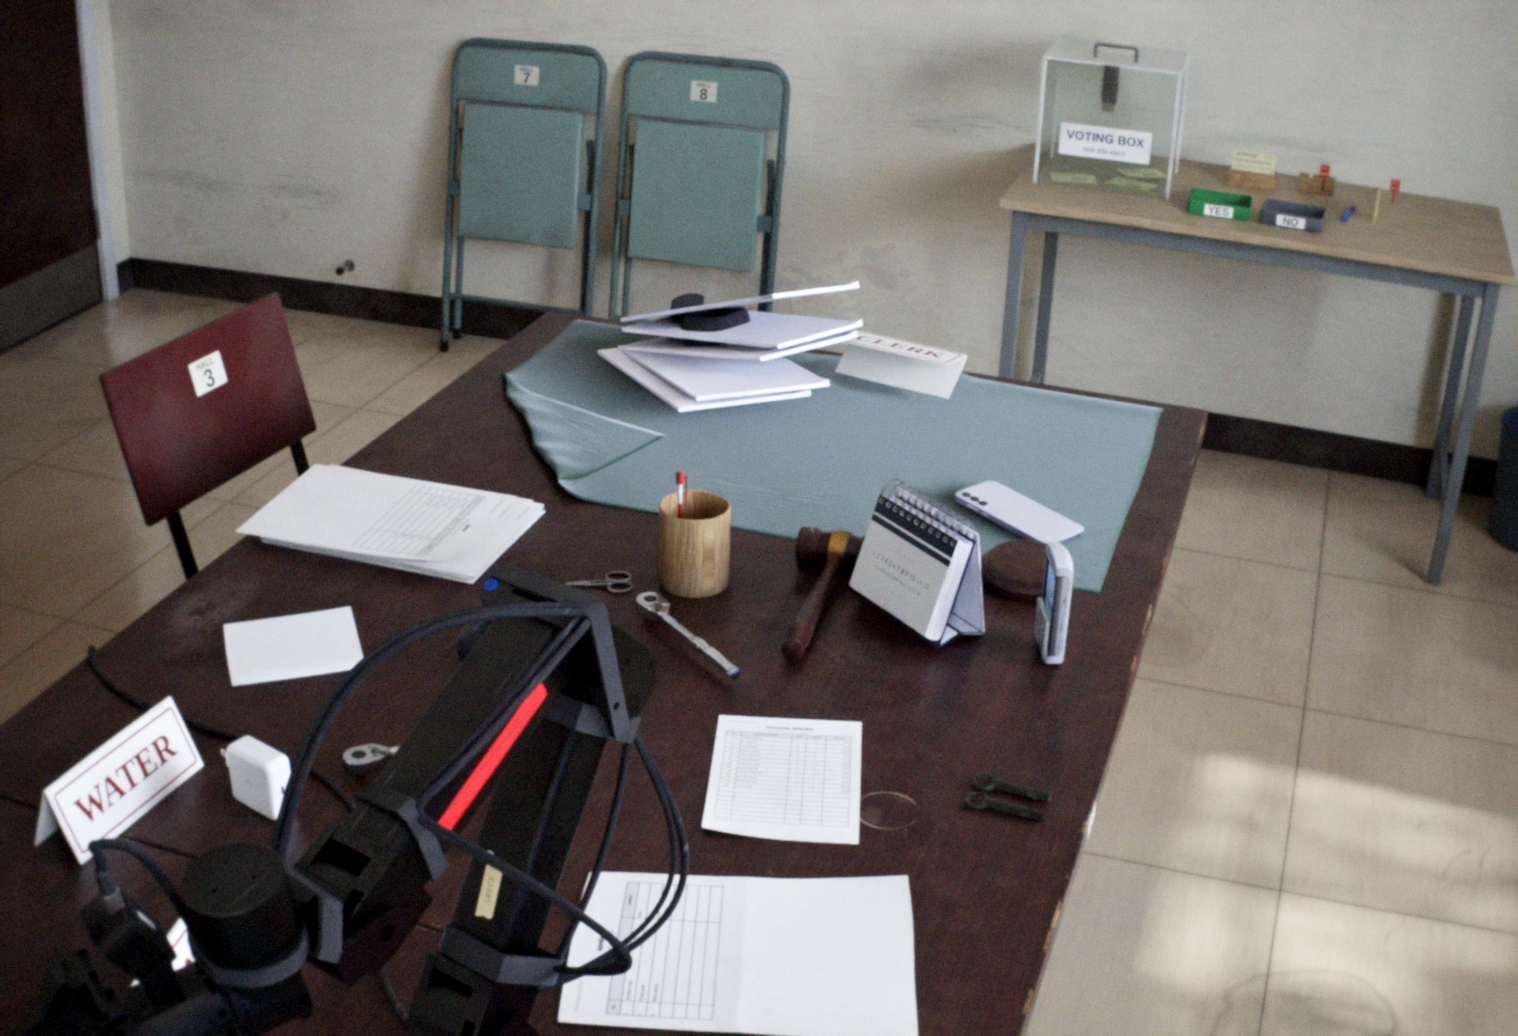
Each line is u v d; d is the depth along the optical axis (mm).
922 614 1959
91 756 1591
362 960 1032
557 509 2268
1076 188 3812
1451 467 3651
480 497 2253
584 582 2084
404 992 1432
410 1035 1385
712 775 1739
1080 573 2151
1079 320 4382
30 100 4677
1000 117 4230
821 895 1570
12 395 4503
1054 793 1728
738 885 1580
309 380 4635
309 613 1960
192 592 2036
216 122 4963
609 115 4562
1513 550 3928
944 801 1712
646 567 2132
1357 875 2821
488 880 1196
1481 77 3805
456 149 4685
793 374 2589
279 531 2150
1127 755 3141
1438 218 3768
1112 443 2516
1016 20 4116
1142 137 3720
